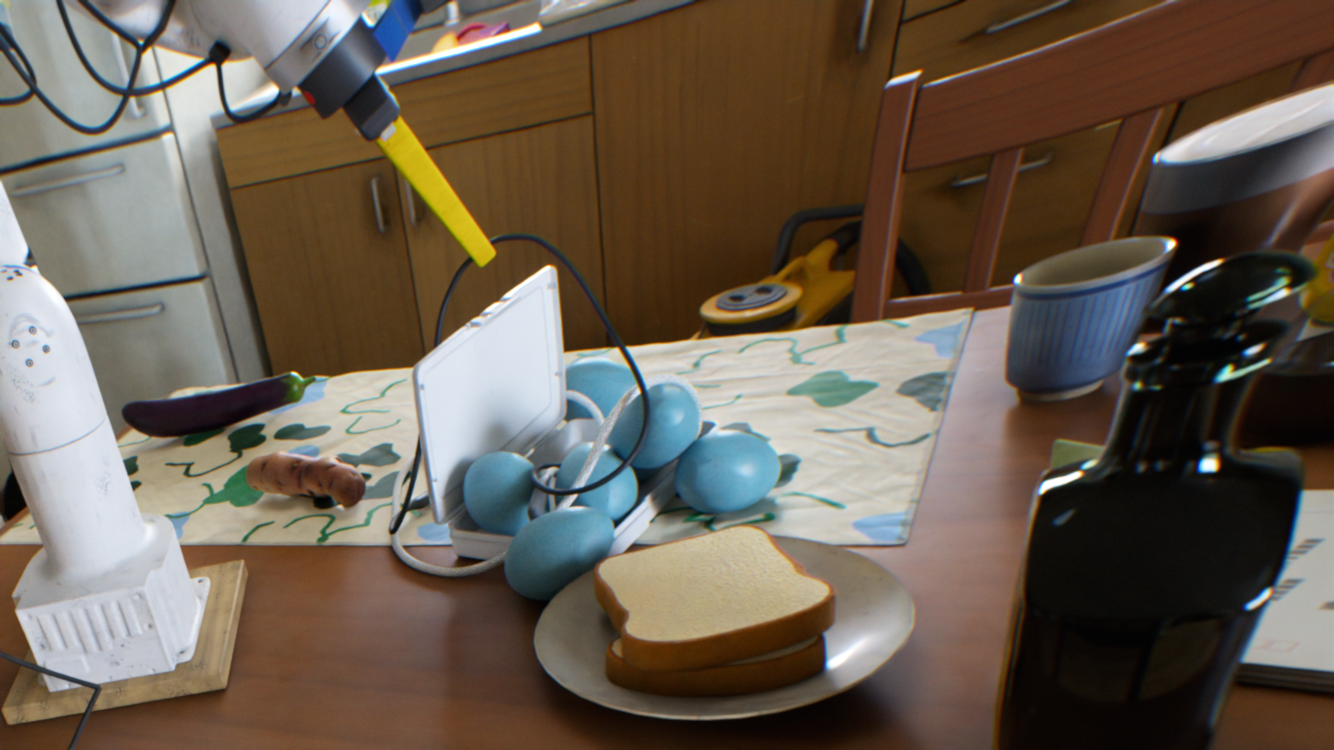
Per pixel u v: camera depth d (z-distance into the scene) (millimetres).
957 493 798
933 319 1015
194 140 2852
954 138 1252
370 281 2865
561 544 791
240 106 2782
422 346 2901
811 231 2346
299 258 2922
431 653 820
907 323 1025
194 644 888
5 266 818
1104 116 1197
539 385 981
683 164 2383
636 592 721
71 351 793
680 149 2370
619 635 723
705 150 2350
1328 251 791
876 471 848
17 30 2772
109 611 843
